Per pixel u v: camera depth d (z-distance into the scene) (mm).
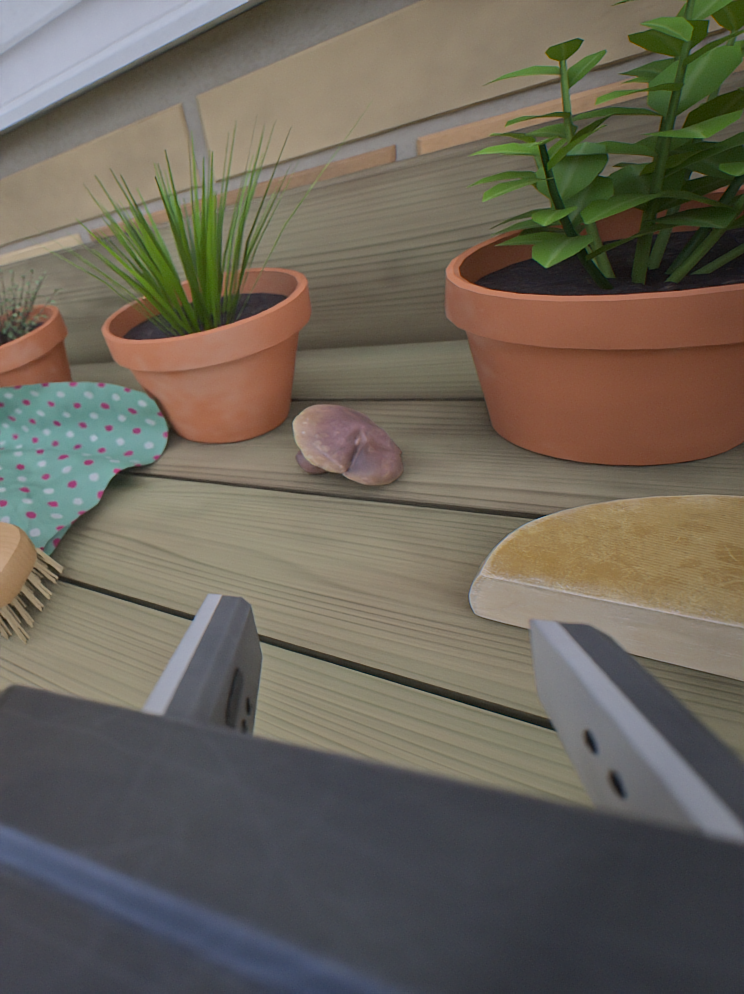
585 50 237
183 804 51
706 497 167
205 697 80
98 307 471
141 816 50
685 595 144
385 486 250
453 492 233
